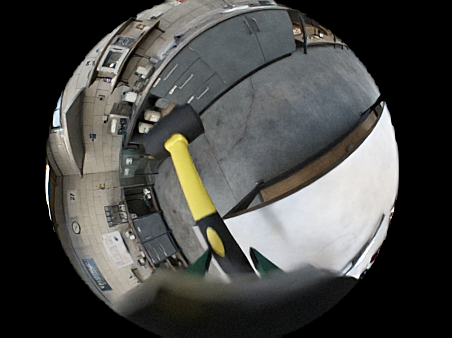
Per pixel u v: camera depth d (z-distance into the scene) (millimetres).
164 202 2022
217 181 1245
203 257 71
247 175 1050
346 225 70
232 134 1112
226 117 1137
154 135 109
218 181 1238
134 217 1450
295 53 483
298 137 756
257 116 949
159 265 1547
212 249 75
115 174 1813
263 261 58
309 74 514
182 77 638
